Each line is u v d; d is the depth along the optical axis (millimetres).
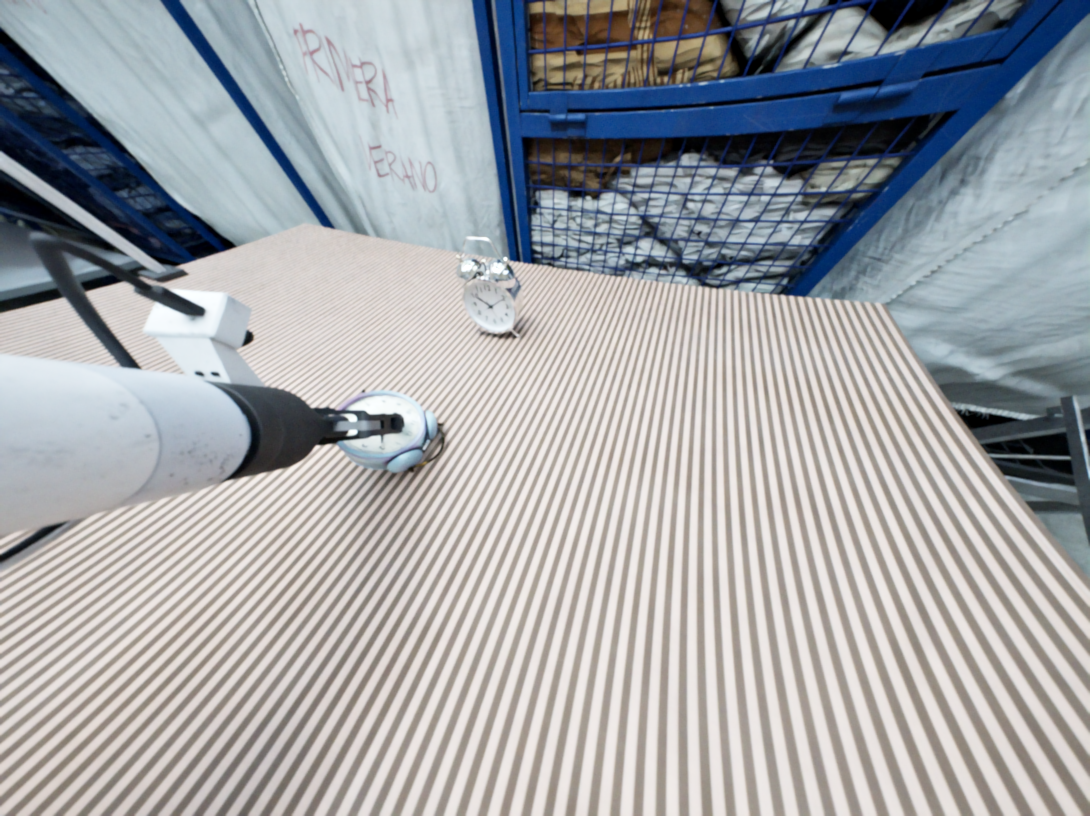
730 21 535
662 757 214
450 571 289
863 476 339
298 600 281
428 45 788
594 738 219
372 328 569
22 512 112
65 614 291
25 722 251
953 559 288
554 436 388
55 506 117
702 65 559
